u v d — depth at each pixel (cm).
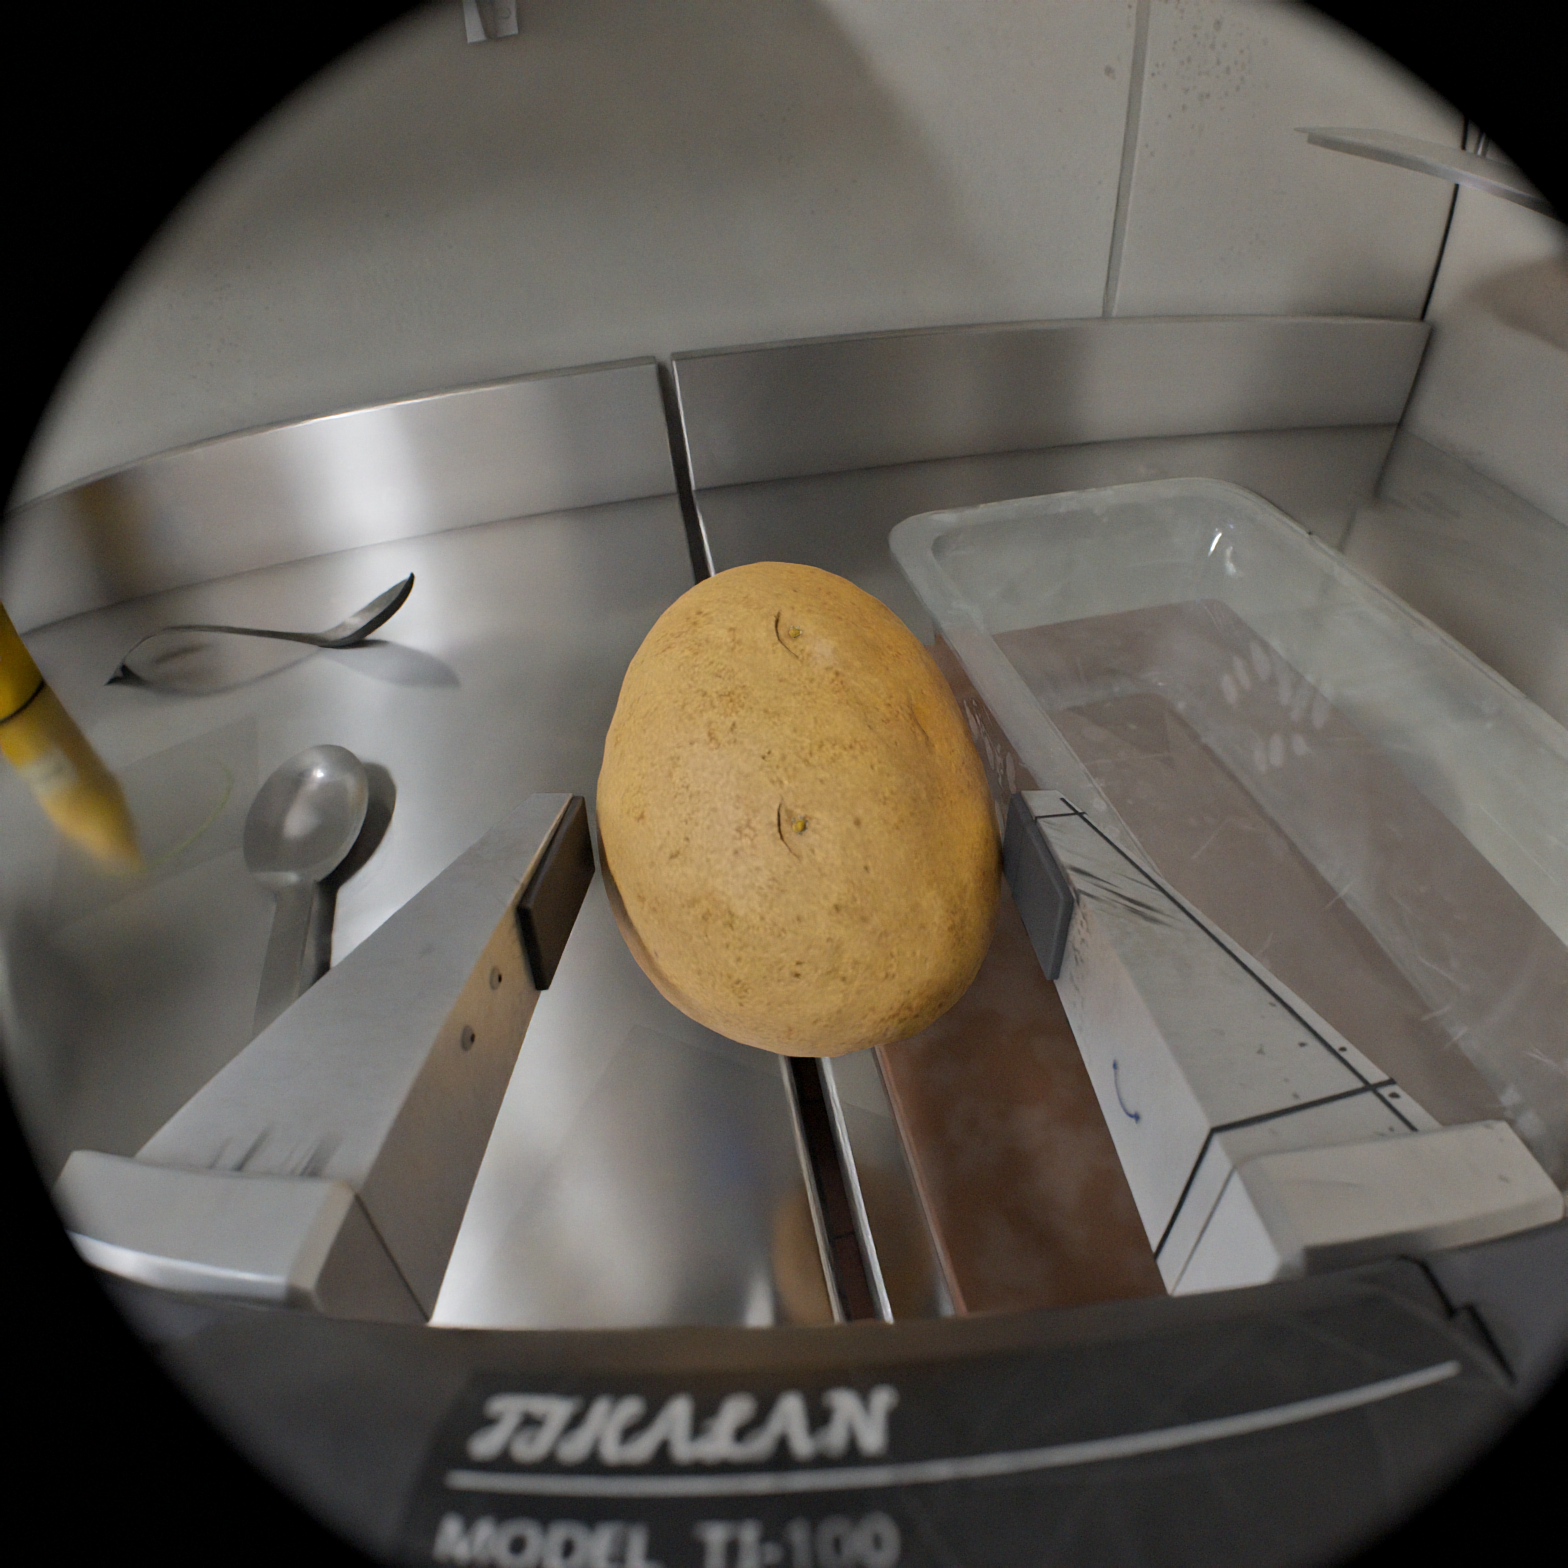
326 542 56.3
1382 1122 7.4
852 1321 97.3
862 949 11.7
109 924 32.2
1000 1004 27.8
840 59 45.5
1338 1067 8.1
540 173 46.1
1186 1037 8.5
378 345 50.3
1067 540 54.4
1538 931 29.0
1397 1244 5.9
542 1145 25.7
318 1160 6.6
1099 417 65.4
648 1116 26.5
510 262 49.2
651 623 48.0
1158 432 67.7
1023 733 38.1
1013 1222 22.6
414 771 39.0
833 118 48.0
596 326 53.6
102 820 37.0
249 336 47.2
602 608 49.4
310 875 33.7
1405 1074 25.2
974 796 13.7
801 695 12.3
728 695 12.2
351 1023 8.2
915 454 63.9
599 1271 22.9
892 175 51.3
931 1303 22.2
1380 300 65.4
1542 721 40.1
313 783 37.3
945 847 12.7
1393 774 35.5
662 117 45.6
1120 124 51.6
